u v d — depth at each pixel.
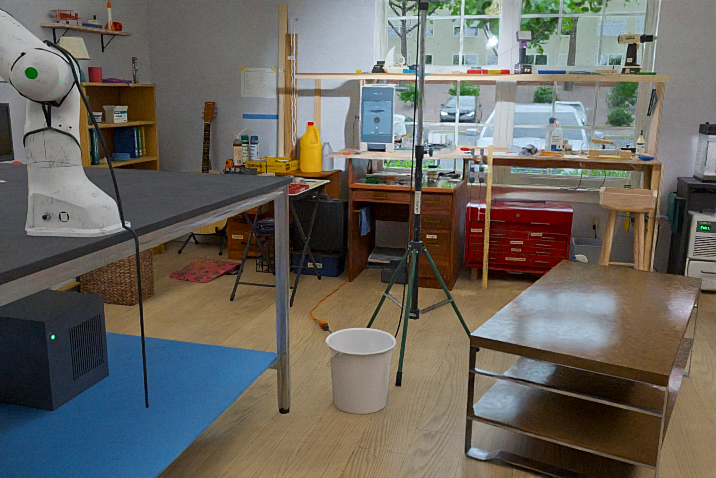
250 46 4.963
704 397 2.757
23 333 2.042
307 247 4.102
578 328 2.261
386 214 4.824
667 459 2.285
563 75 4.038
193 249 5.175
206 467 2.199
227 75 5.059
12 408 2.093
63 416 2.047
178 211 1.706
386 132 4.286
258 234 4.495
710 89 4.224
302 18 4.815
